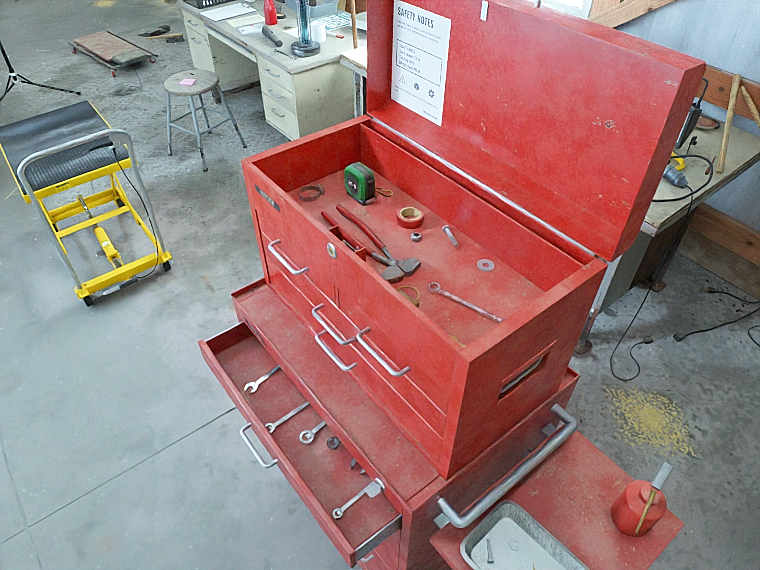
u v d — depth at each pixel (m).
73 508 1.790
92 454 1.937
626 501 0.969
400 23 1.108
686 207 1.835
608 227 0.910
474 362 0.737
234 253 2.744
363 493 1.076
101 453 1.941
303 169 1.183
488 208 0.992
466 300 0.953
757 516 1.768
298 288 1.164
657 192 1.864
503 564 0.966
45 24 5.354
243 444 1.976
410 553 1.077
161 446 1.966
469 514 0.961
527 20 0.866
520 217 0.977
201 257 2.722
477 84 1.014
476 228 1.046
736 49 2.153
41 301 2.496
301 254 1.059
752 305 2.489
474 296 0.961
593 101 0.836
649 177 0.768
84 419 2.042
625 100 0.792
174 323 2.402
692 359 2.259
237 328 1.330
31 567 1.646
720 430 2.011
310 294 1.119
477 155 1.083
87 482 1.859
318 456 1.139
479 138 1.073
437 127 1.153
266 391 1.256
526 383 0.945
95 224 2.674
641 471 1.896
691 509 1.792
